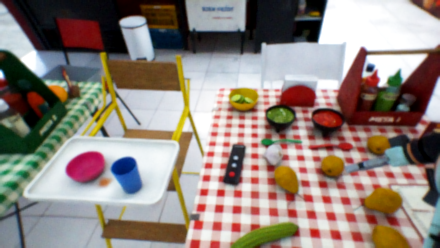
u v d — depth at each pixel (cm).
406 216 69.4
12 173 84.5
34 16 296.6
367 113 92.2
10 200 81.3
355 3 421.1
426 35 319.9
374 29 342.5
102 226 113.0
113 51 311.2
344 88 100.3
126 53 311.0
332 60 134.5
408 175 79.1
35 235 147.5
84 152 81.2
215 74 272.6
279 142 90.7
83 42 174.3
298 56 135.8
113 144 89.7
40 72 283.5
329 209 71.2
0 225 153.8
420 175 79.0
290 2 263.4
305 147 88.6
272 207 72.0
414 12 376.0
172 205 157.0
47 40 312.2
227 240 65.6
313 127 96.1
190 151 189.8
